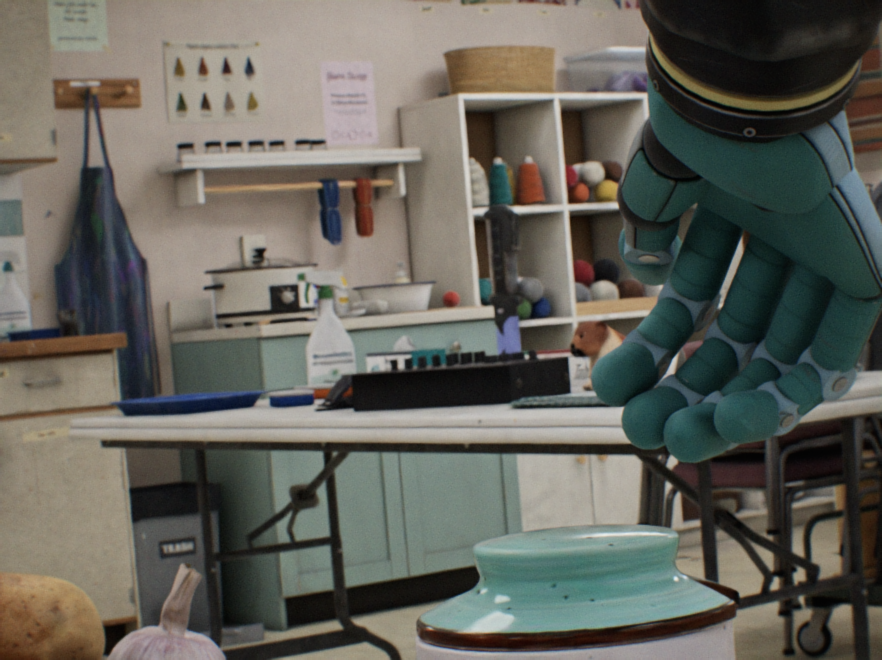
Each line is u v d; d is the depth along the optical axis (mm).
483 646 591
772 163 552
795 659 4822
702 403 652
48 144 5839
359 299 6808
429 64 7047
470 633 594
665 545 612
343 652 5514
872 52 7702
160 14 6440
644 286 7205
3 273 6089
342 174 6821
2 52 5762
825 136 551
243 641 5806
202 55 6521
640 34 7619
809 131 548
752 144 550
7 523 5440
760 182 558
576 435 2836
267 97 6662
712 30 513
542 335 7047
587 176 7077
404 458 6233
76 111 6257
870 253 595
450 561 6317
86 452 5588
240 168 6467
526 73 6885
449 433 3080
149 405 4081
